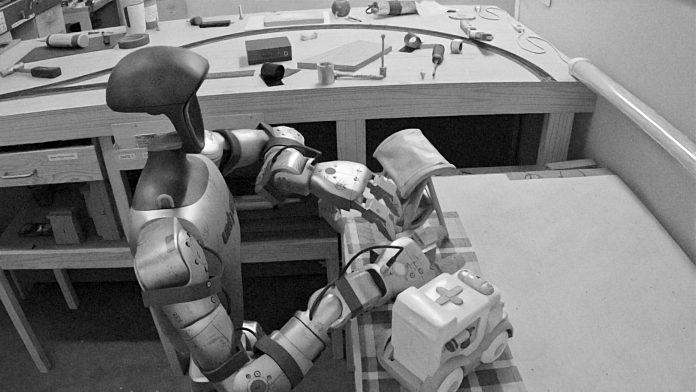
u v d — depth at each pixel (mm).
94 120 1268
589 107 1316
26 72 1535
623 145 1189
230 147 895
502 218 1059
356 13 1948
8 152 1314
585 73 1232
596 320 800
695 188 914
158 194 692
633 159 1147
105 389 1755
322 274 2293
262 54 1427
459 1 2173
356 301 691
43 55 1732
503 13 1933
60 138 1287
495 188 1159
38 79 1486
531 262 936
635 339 756
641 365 710
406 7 1876
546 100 1302
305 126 1801
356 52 1447
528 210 1080
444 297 676
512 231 1020
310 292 2196
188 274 620
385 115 1306
